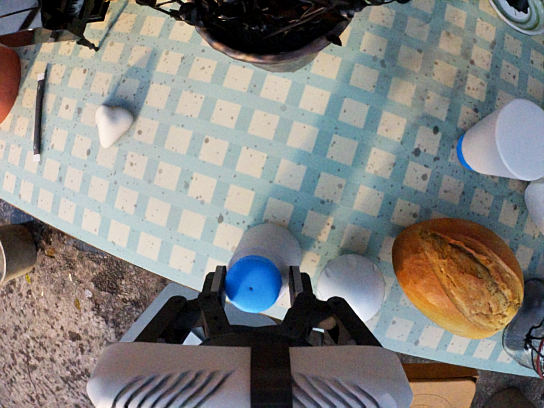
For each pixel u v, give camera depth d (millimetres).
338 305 214
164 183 350
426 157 329
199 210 349
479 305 256
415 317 342
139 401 75
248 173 343
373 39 324
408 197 334
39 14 215
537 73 310
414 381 645
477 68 317
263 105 337
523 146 215
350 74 328
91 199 357
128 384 77
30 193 364
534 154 215
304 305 214
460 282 260
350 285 279
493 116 227
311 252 344
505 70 314
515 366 338
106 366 81
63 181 359
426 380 646
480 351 340
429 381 643
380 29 322
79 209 359
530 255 327
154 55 340
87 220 360
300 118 335
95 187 356
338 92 331
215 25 246
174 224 352
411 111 327
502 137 217
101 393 75
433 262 274
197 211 349
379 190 335
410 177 332
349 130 333
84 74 347
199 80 339
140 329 815
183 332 213
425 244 284
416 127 328
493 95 318
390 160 332
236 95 338
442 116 325
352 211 339
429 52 320
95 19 322
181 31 336
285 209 343
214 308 201
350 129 333
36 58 351
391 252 339
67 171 357
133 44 341
